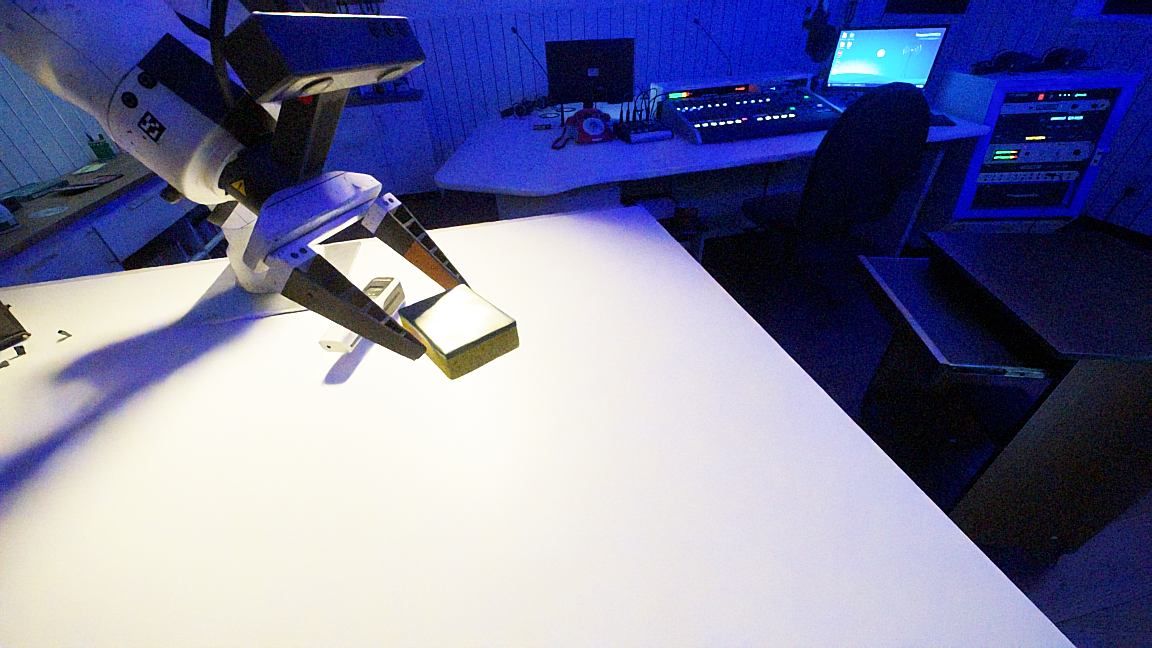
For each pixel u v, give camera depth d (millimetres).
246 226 881
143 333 871
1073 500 1082
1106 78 1999
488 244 1112
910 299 1130
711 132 2115
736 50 4121
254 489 564
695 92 2557
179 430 654
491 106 3977
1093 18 2648
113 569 490
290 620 438
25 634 441
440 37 3609
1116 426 934
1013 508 1132
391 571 471
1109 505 1074
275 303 915
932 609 415
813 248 2830
